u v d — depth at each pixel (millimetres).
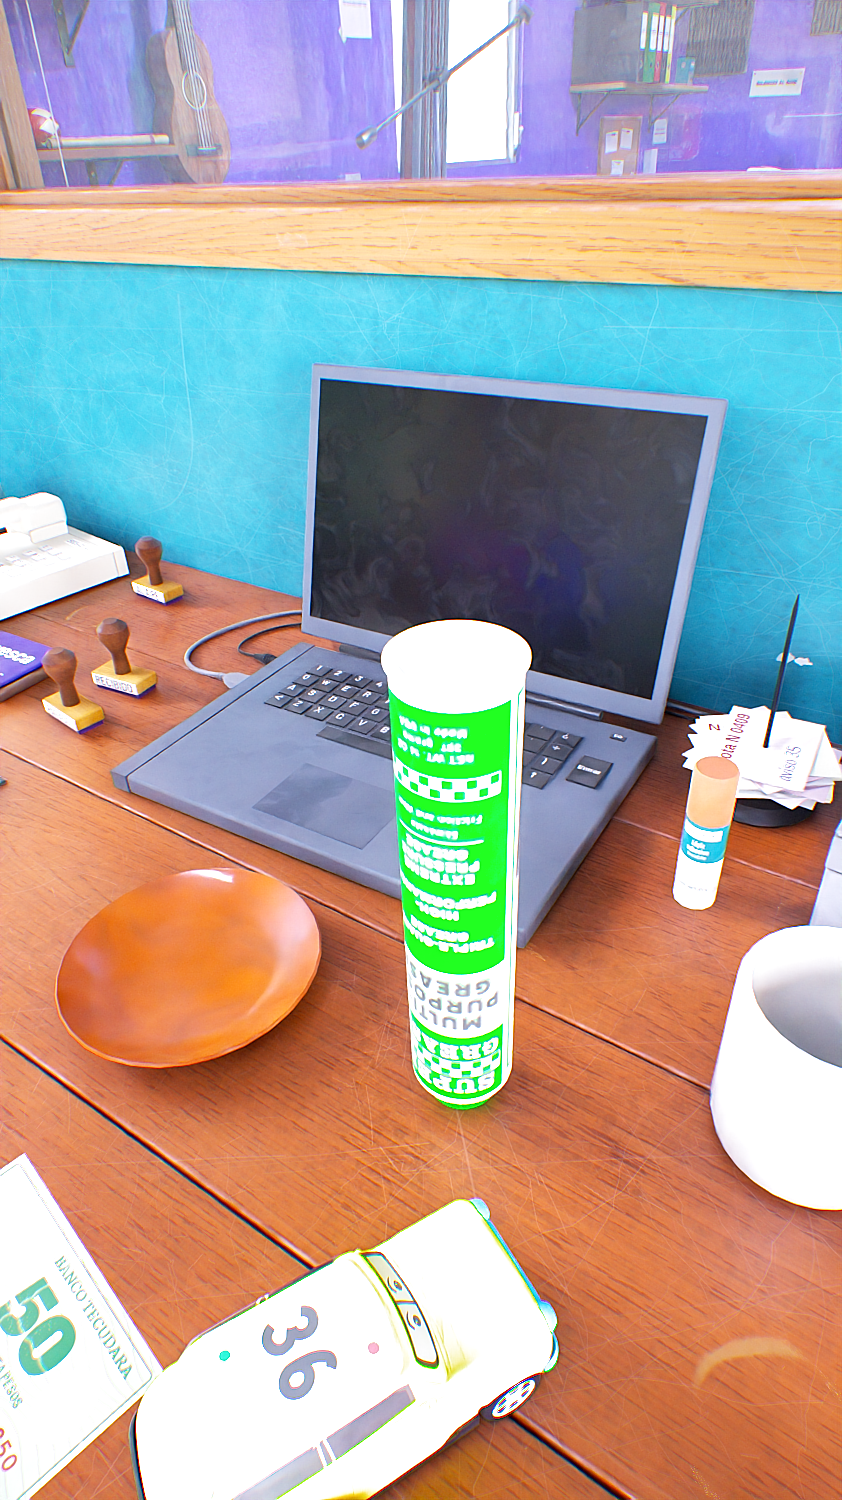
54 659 699
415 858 339
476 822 321
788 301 552
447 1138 417
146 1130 426
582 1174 400
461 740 301
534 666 690
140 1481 297
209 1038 459
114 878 576
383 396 692
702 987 484
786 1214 381
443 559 705
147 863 587
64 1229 387
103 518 1056
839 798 615
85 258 855
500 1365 304
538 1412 326
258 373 817
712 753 595
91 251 847
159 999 485
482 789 314
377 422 701
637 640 643
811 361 560
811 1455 312
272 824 588
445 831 324
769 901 536
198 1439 273
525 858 550
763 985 401
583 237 592
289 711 705
